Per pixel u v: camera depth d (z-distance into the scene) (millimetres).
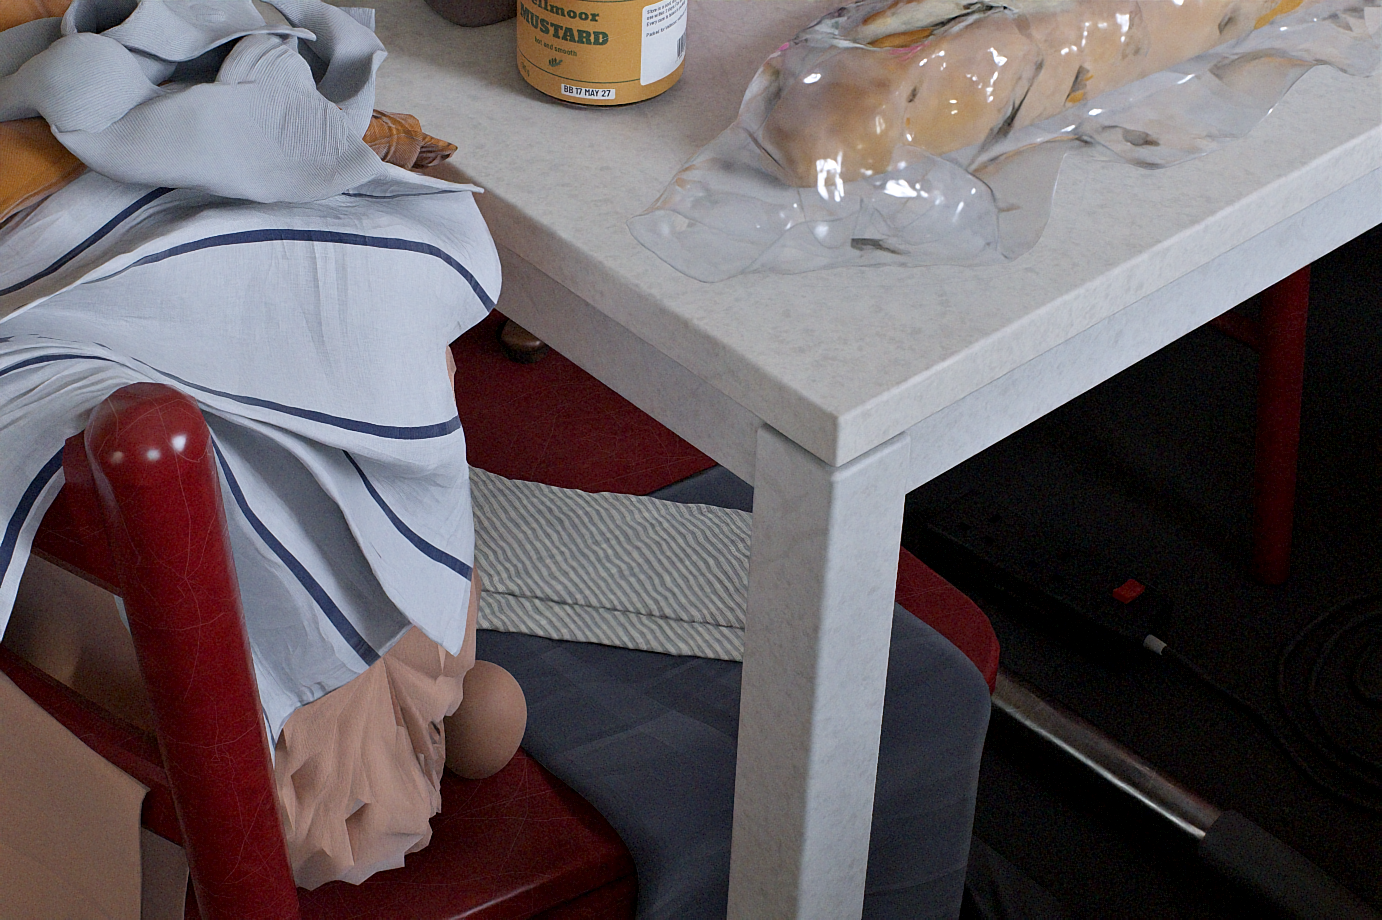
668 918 1274
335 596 1031
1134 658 2020
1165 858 1875
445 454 1018
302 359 990
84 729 1047
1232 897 1850
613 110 1150
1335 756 1956
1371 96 1180
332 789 1111
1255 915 1839
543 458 1447
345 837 1127
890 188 1113
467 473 1060
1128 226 1098
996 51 1116
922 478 1066
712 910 1288
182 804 1007
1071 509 2156
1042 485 2177
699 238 1081
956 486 2173
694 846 1250
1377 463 2214
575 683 1315
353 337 993
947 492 2167
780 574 1060
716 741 1278
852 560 1046
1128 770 1873
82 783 1056
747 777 1131
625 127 1141
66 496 925
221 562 925
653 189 1106
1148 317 1123
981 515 2089
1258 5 1195
